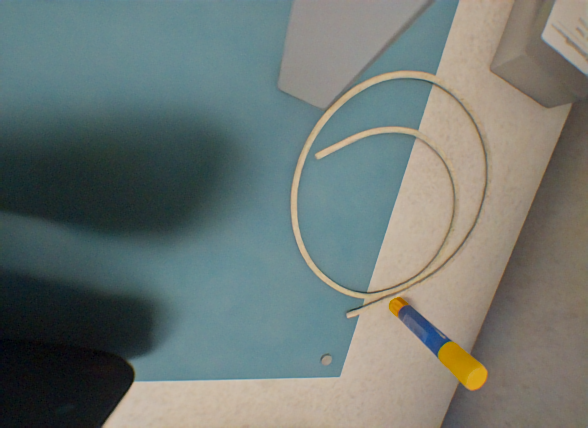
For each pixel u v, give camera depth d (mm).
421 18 161
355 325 204
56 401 100
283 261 172
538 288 231
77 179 127
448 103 184
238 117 142
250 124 145
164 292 153
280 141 152
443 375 258
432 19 163
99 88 121
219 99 137
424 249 210
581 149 222
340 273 188
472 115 189
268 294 174
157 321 156
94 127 124
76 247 134
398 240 200
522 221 239
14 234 125
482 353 267
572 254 212
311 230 172
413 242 205
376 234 189
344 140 160
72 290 138
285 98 147
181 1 123
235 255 161
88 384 116
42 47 112
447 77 179
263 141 149
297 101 150
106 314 146
